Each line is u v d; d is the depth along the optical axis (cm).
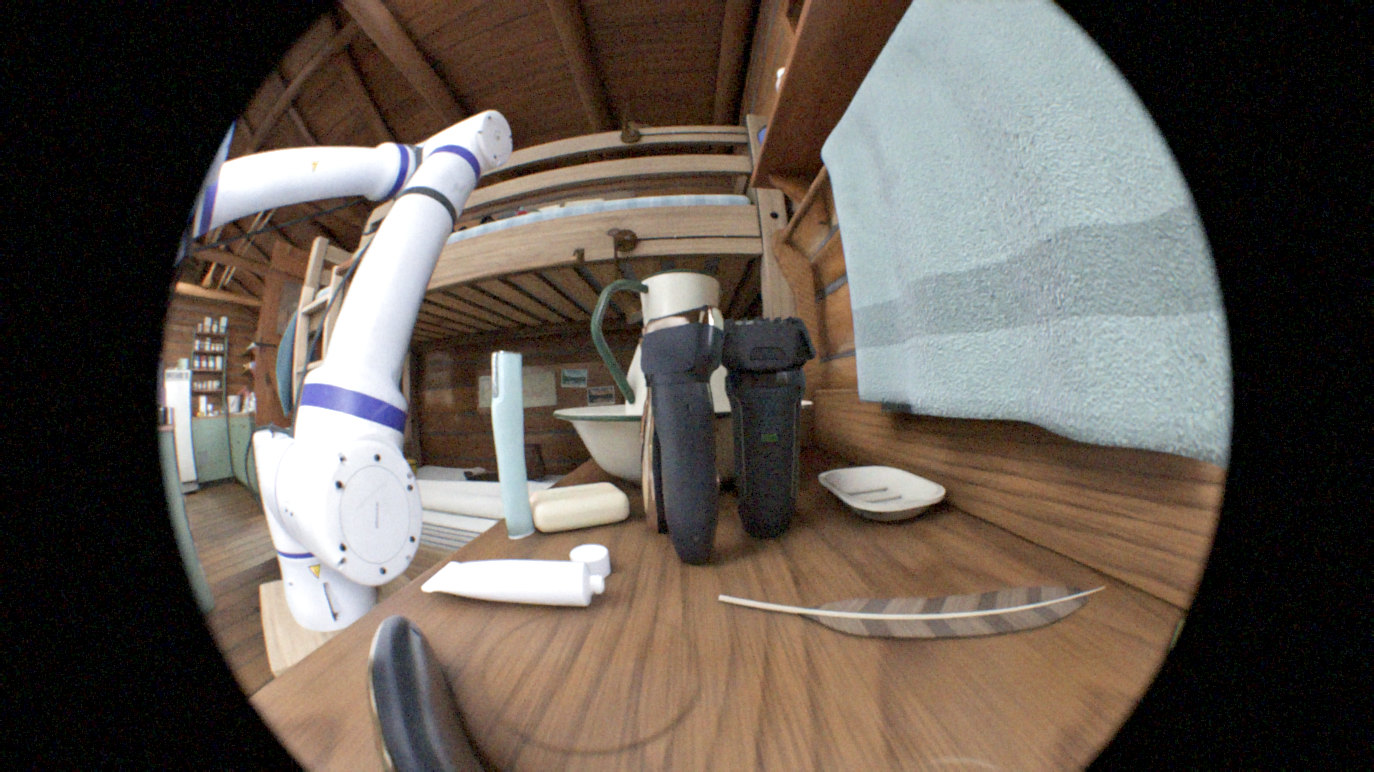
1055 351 9.4
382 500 23.6
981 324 15.3
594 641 12.5
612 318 156.1
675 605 15.8
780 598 15.9
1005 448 17.9
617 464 35.6
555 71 87.9
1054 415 9.7
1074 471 10.9
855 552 19.9
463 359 165.6
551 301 118.9
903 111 16.3
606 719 7.8
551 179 73.7
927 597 13.0
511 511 23.3
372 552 20.5
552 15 52.1
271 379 83.2
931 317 18.6
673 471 19.9
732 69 90.2
